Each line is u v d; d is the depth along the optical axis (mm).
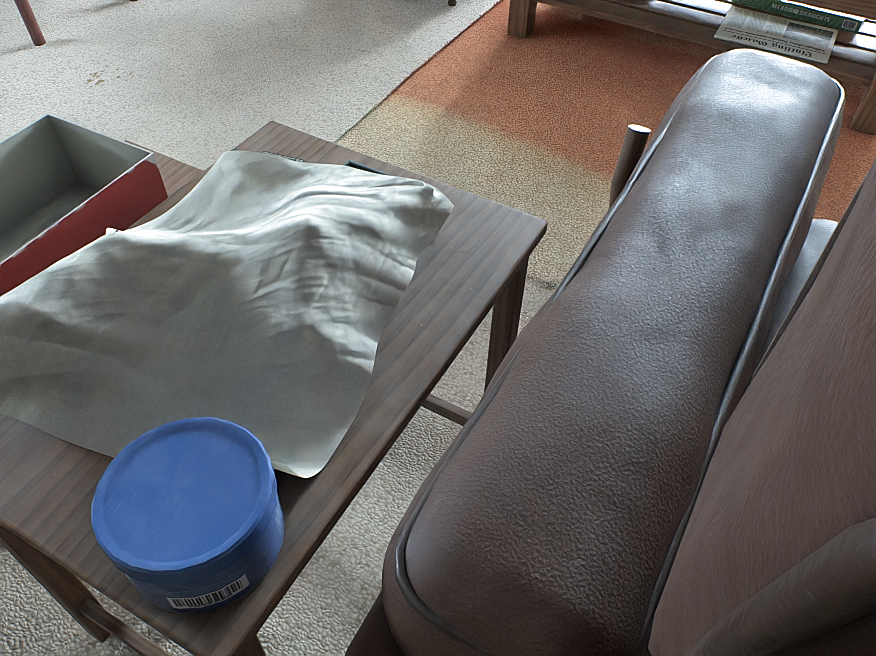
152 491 512
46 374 622
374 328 684
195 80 2000
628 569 447
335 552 1107
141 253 650
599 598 430
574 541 450
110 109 1896
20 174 905
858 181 1742
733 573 137
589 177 1733
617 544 452
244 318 650
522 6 2117
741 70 836
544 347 559
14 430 630
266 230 682
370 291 684
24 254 751
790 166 721
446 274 768
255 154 790
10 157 884
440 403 1154
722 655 118
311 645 1016
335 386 643
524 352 571
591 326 562
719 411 548
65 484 596
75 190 969
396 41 2170
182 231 744
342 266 670
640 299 585
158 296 663
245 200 773
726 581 142
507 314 911
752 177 700
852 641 94
